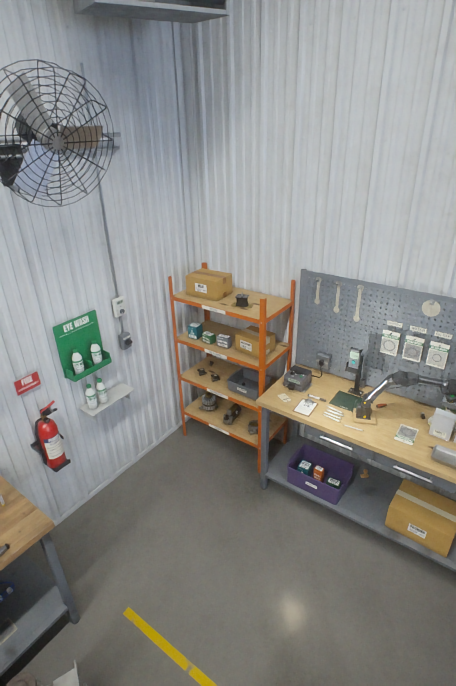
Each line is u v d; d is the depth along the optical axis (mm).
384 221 2522
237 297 3001
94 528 3031
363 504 2943
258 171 2905
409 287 2593
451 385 2355
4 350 2381
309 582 2626
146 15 1965
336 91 2378
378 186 2467
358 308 2802
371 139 2387
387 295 2645
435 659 2217
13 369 2479
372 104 2312
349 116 2404
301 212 2833
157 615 2470
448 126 2136
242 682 2153
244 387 3276
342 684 2132
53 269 2521
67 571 2734
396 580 2618
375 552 2797
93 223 2655
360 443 2506
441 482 2312
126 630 2397
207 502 3222
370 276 2719
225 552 2833
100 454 3275
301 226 2875
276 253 3084
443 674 2154
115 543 2916
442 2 1957
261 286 3262
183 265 3509
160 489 3351
